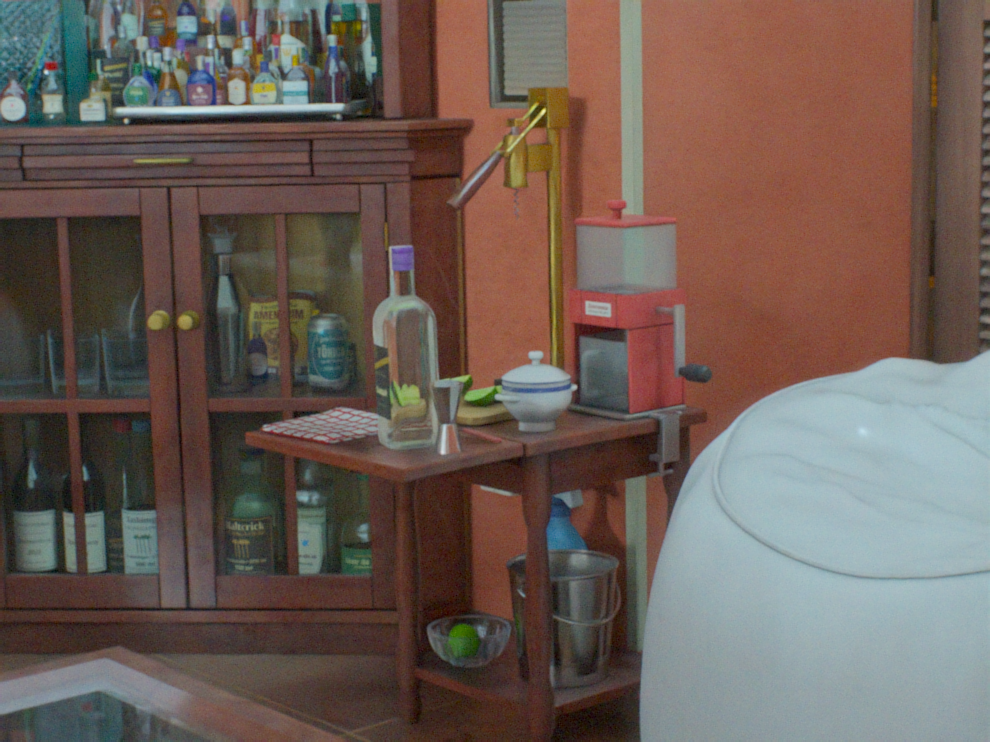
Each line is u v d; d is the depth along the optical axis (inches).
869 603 81.94
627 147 115.66
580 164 119.09
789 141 124.08
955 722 78.97
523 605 111.62
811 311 127.11
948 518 90.53
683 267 119.30
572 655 111.25
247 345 130.85
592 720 117.11
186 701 66.88
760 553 87.31
